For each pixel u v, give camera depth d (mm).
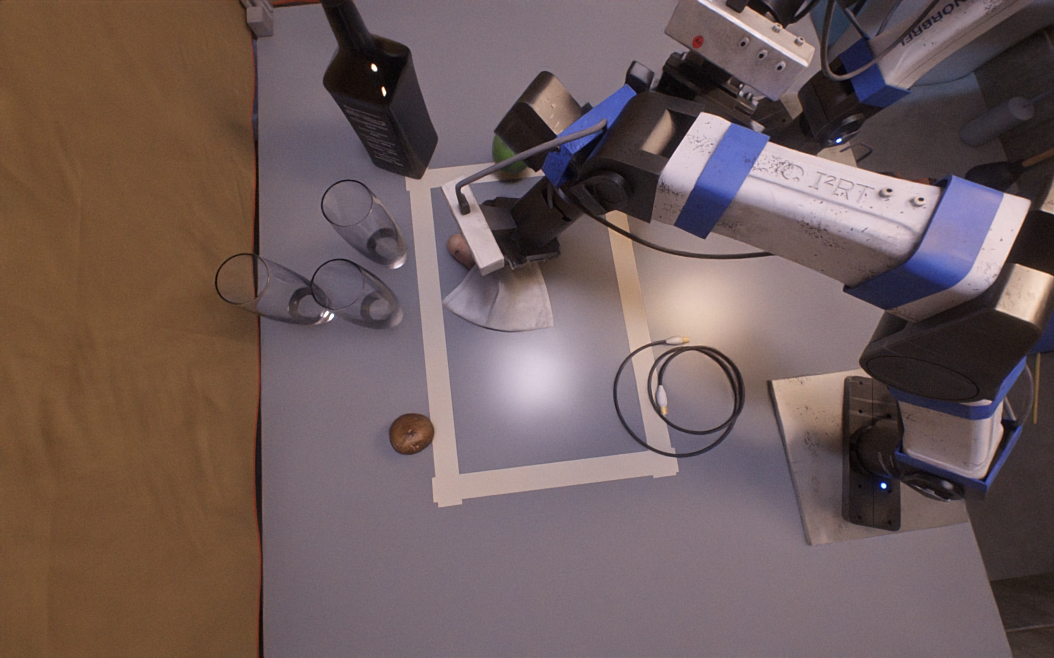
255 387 512
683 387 526
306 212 566
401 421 483
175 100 441
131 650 319
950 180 200
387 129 466
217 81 524
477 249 329
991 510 1164
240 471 475
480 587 479
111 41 372
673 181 246
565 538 490
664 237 565
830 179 218
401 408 517
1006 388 270
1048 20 1139
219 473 442
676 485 503
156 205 402
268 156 582
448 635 469
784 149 233
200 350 429
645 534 492
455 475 502
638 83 294
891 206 205
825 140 487
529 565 484
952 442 329
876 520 480
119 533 327
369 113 444
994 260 185
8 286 270
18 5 299
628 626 473
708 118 251
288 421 512
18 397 268
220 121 513
